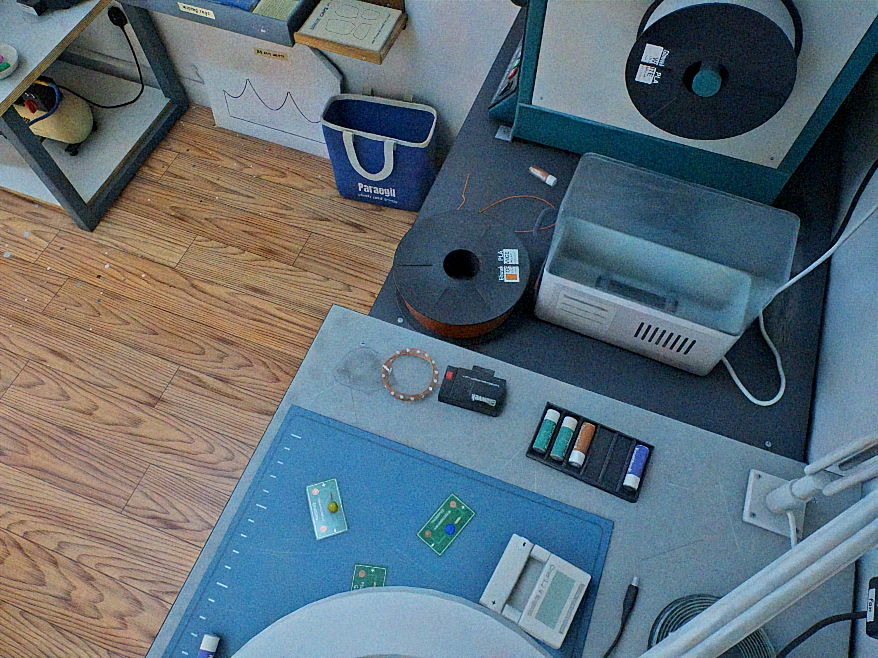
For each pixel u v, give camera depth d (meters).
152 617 1.482
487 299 0.925
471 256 0.973
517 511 0.698
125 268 1.931
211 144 2.162
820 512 0.698
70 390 1.748
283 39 1.615
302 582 0.666
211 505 1.600
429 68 1.763
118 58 2.223
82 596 1.504
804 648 0.637
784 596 0.256
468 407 0.749
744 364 0.946
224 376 1.764
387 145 1.749
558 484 0.714
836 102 0.874
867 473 0.541
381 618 0.274
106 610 1.490
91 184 1.996
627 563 0.675
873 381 0.790
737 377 0.936
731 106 0.839
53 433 1.691
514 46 1.271
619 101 1.001
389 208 2.030
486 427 0.746
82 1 1.735
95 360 1.789
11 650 1.452
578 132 1.079
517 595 0.651
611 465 0.718
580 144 1.099
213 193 2.063
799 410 0.912
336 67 1.886
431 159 1.884
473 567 0.672
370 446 0.733
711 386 0.930
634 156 1.078
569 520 0.693
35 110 1.898
